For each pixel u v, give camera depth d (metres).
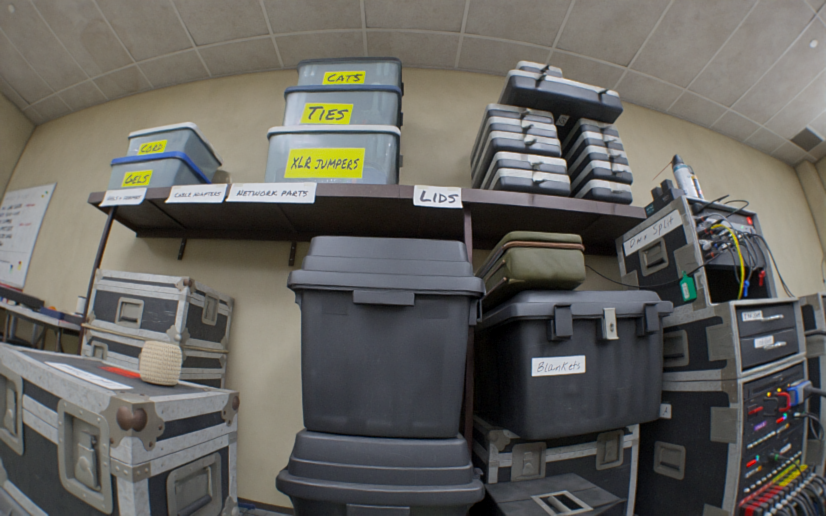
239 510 0.479
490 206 1.250
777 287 1.585
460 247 0.802
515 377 0.826
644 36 1.452
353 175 1.179
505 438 0.877
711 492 0.539
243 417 1.250
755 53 1.202
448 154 1.735
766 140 1.929
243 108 1.815
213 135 1.740
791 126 1.628
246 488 1.138
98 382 0.304
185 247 1.496
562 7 1.413
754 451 0.499
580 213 1.256
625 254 1.213
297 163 1.185
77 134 1.769
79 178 1.624
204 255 1.488
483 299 1.088
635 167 1.805
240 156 1.689
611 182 1.189
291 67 1.931
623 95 1.972
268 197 1.115
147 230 1.496
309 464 0.609
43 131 1.805
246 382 1.304
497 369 0.998
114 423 0.246
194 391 0.448
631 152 1.845
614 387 0.760
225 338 1.309
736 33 1.149
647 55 1.581
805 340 0.632
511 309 0.808
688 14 1.188
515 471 0.841
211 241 1.514
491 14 1.535
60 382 0.250
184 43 1.580
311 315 0.731
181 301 1.007
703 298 0.765
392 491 0.582
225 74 1.912
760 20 0.963
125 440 0.243
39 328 1.252
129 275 1.021
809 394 0.480
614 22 1.419
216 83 1.902
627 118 1.957
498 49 1.780
